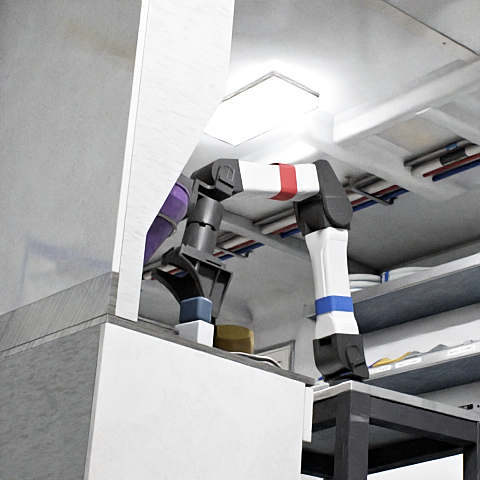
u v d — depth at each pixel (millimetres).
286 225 3898
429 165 3461
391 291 3838
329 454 2442
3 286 1971
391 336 4131
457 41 2915
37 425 1767
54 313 1821
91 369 1699
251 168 2244
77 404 1701
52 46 2083
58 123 1985
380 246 4094
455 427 2109
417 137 3371
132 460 1679
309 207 2355
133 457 1681
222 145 3497
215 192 2180
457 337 3906
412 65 3029
